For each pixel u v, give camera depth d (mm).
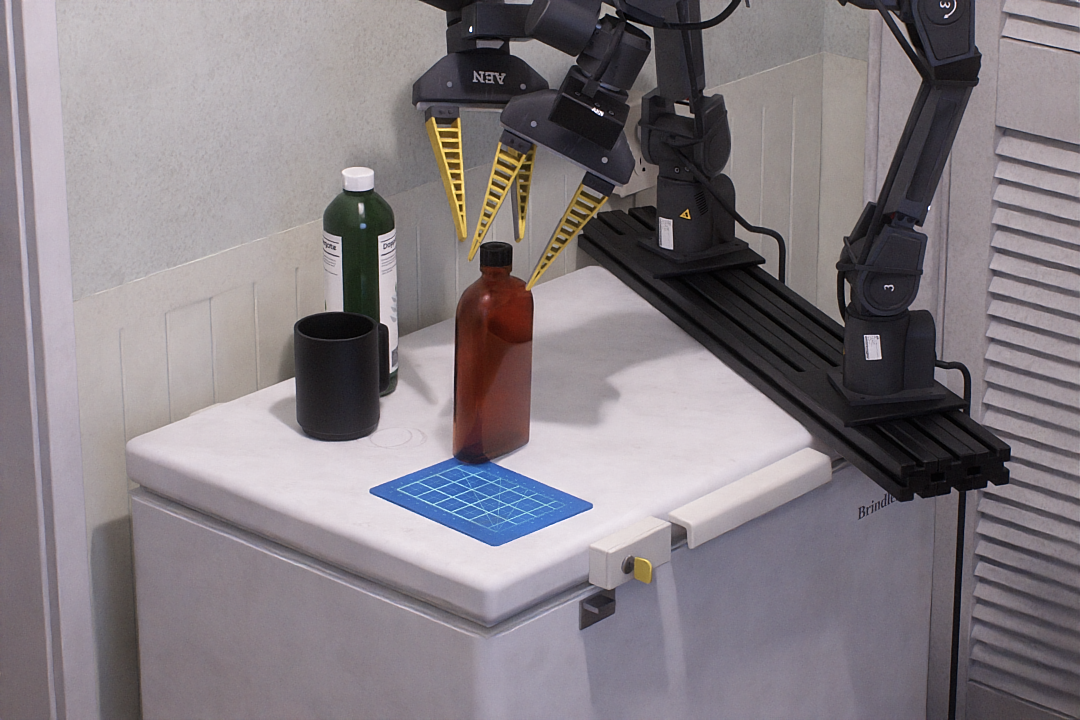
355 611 3011
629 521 3011
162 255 3263
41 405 3173
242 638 3140
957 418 3129
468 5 3077
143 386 3284
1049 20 3806
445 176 3107
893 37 3941
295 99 3354
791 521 3219
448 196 3111
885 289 3105
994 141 3905
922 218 3109
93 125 3151
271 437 3190
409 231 3535
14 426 3204
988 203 3935
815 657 3313
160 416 3313
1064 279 3900
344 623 3026
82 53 3118
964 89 3063
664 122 3535
